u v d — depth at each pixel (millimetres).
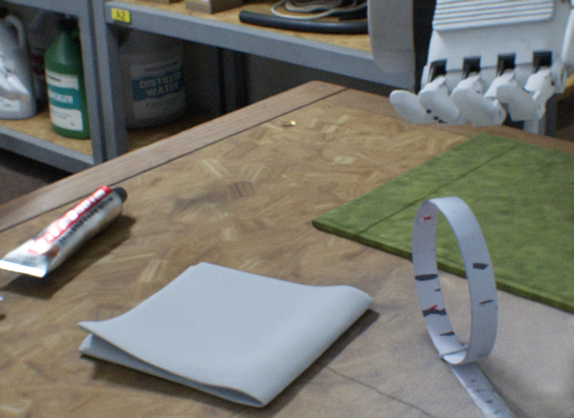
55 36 3377
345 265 718
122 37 3514
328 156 878
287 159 875
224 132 931
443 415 571
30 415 582
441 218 763
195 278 698
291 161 871
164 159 885
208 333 642
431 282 643
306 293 675
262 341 628
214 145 906
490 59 667
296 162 869
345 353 627
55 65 3134
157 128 3245
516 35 666
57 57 3130
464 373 603
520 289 674
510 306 665
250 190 826
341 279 702
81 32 2883
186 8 2712
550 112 2098
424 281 643
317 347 621
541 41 657
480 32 677
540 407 573
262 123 949
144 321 654
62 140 3192
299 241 751
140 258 737
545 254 712
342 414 575
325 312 647
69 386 606
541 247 720
